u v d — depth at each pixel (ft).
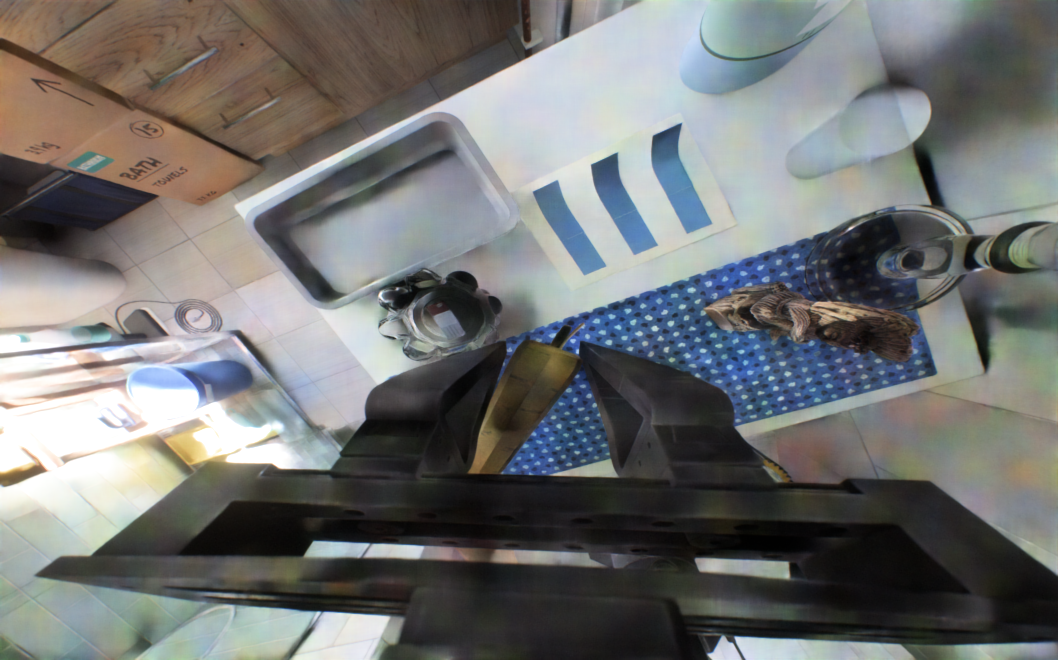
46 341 3.203
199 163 3.089
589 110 0.843
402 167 0.902
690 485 0.186
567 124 0.855
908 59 0.833
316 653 2.731
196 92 2.342
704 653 0.998
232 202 3.654
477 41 2.772
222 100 2.471
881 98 0.794
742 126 0.830
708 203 0.876
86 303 3.893
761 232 0.896
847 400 1.014
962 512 0.165
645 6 0.775
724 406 0.224
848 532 0.172
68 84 2.077
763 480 0.185
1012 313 0.937
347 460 0.208
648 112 0.835
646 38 0.792
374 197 0.931
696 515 0.168
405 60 2.702
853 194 0.855
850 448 2.033
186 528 0.169
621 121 0.845
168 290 4.012
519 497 0.180
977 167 0.833
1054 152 0.714
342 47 2.403
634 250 0.922
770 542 0.213
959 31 0.736
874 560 0.171
